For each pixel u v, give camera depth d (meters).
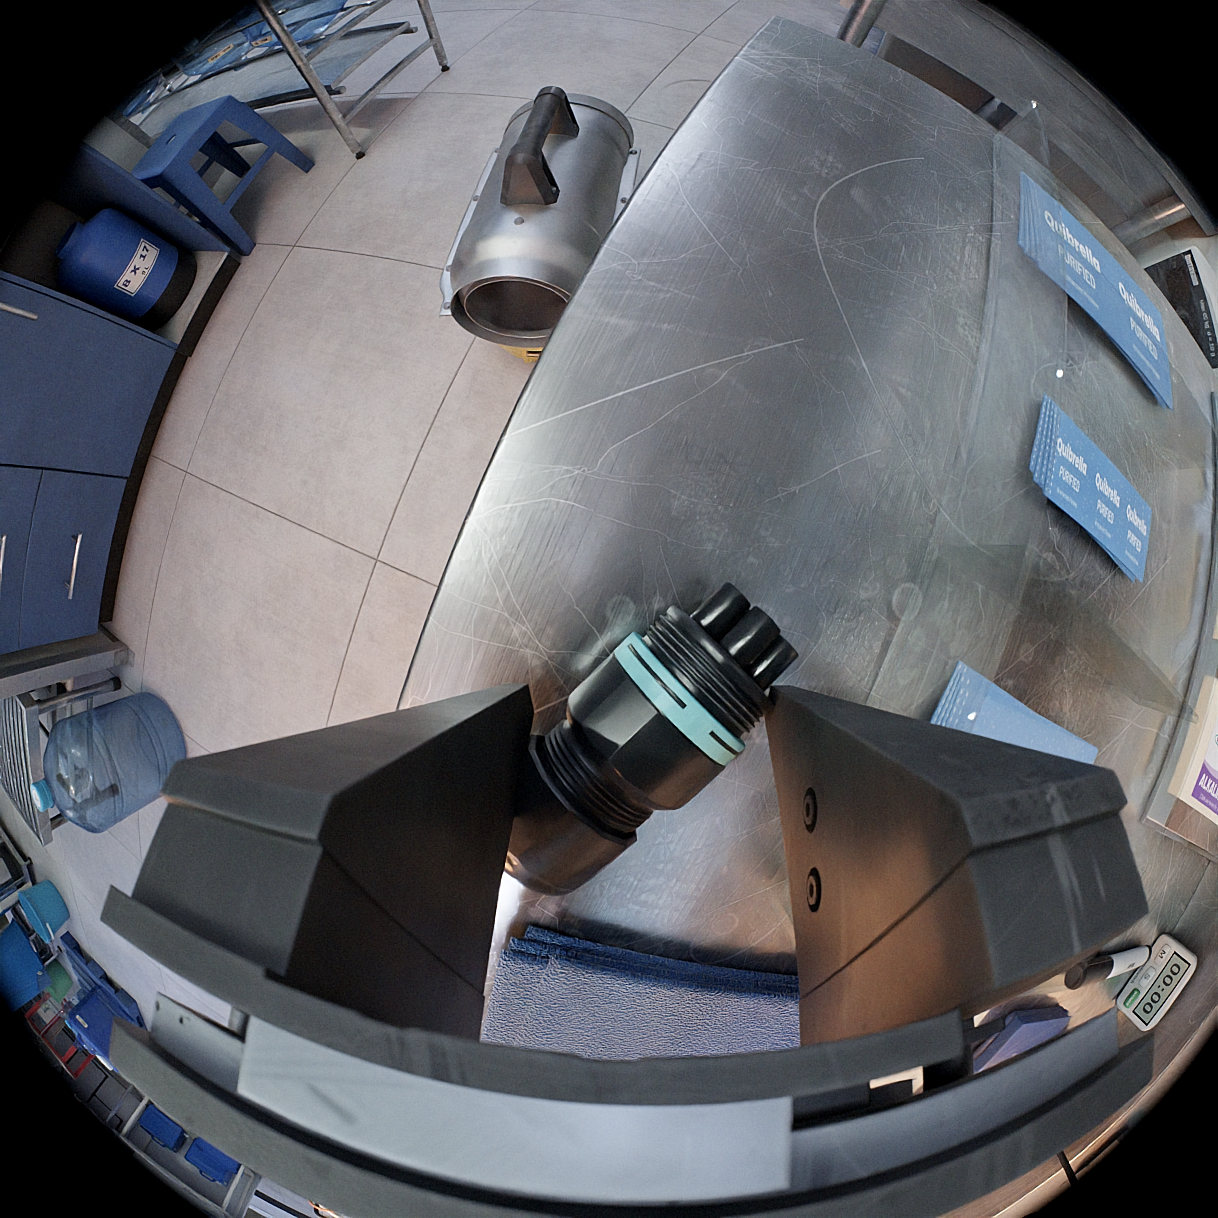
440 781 0.074
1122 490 0.139
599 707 0.116
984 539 0.147
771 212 0.134
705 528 0.145
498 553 0.144
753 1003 0.147
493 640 0.146
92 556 0.788
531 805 0.116
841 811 0.075
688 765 0.113
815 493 0.144
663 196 0.133
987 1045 0.171
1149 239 0.304
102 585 0.853
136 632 0.977
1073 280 0.129
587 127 0.596
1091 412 0.142
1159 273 0.245
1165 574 0.150
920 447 0.143
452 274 0.638
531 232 0.570
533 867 0.115
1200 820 0.135
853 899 0.065
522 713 0.127
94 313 0.493
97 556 0.807
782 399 0.141
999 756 0.054
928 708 0.152
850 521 0.145
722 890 0.156
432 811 0.070
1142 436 0.143
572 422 0.141
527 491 0.143
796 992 0.156
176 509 0.950
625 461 0.142
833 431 0.142
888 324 0.139
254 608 0.981
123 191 0.372
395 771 0.060
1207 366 0.138
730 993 0.146
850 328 0.139
